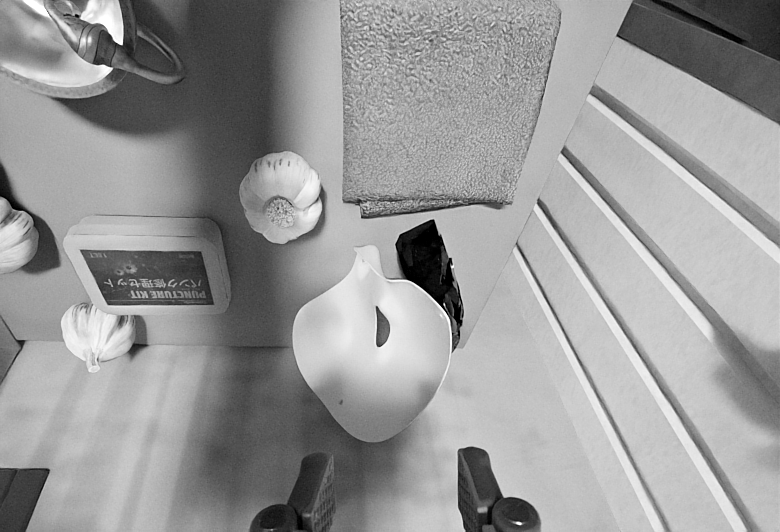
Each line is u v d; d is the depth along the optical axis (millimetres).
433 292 284
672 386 319
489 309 545
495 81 243
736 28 1059
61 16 143
